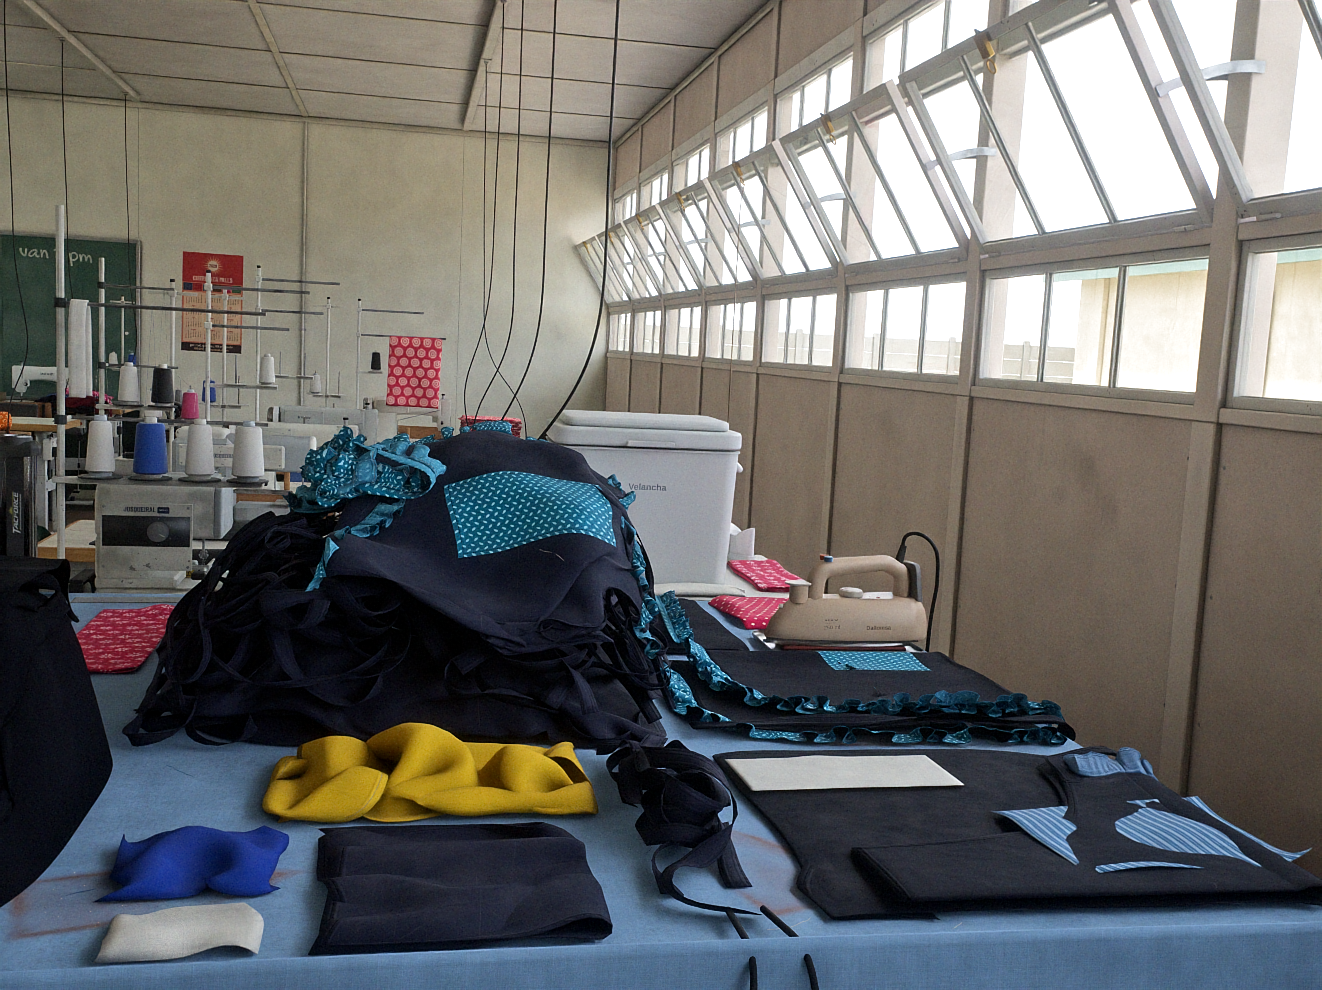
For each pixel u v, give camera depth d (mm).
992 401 3708
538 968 1070
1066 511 3279
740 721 1746
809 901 1224
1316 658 2383
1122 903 1240
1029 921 1208
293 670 1609
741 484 6423
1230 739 2619
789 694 1901
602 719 1683
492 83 8444
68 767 1306
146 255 10061
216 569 1721
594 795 1442
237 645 1627
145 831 1314
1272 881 1281
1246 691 2574
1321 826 2361
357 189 10291
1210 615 2692
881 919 1194
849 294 4938
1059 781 1572
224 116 10047
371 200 10321
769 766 1572
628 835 1365
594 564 1770
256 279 6033
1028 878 1251
